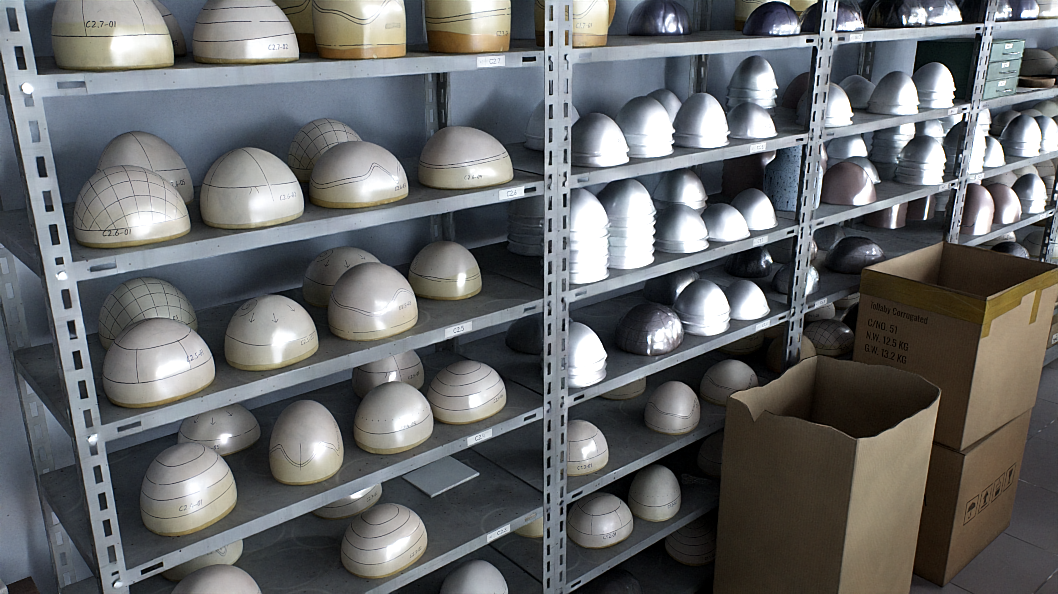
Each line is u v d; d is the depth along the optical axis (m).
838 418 2.759
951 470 2.738
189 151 1.939
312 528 2.079
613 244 2.192
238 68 1.411
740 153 2.345
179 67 1.380
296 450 1.728
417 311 1.836
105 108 1.809
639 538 2.497
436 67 1.654
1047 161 4.541
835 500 2.247
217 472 1.624
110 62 1.313
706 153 2.250
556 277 1.997
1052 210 3.956
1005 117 4.192
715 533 2.850
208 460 1.618
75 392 1.366
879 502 2.344
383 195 1.677
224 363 1.642
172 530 1.578
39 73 1.258
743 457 2.426
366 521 1.919
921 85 3.055
